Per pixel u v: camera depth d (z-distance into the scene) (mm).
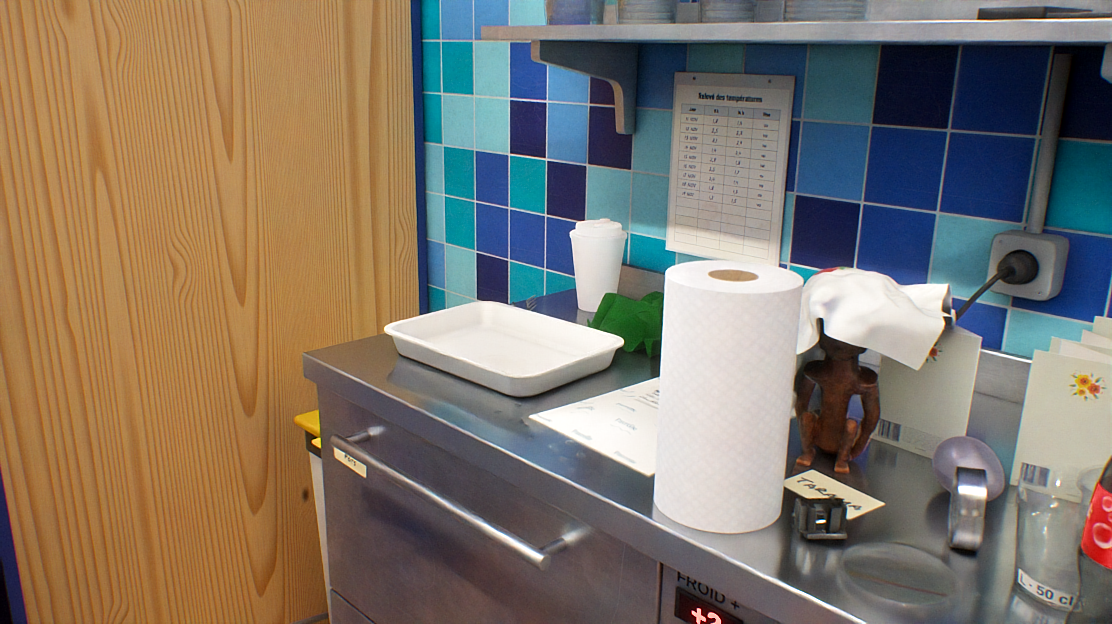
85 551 1658
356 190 1893
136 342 1641
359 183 1894
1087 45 1039
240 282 1757
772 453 822
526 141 1752
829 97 1280
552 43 1371
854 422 949
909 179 1219
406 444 1183
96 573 1682
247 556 1900
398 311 2037
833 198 1305
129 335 1630
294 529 1968
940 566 783
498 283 1896
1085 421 878
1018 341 1156
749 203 1404
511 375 1116
